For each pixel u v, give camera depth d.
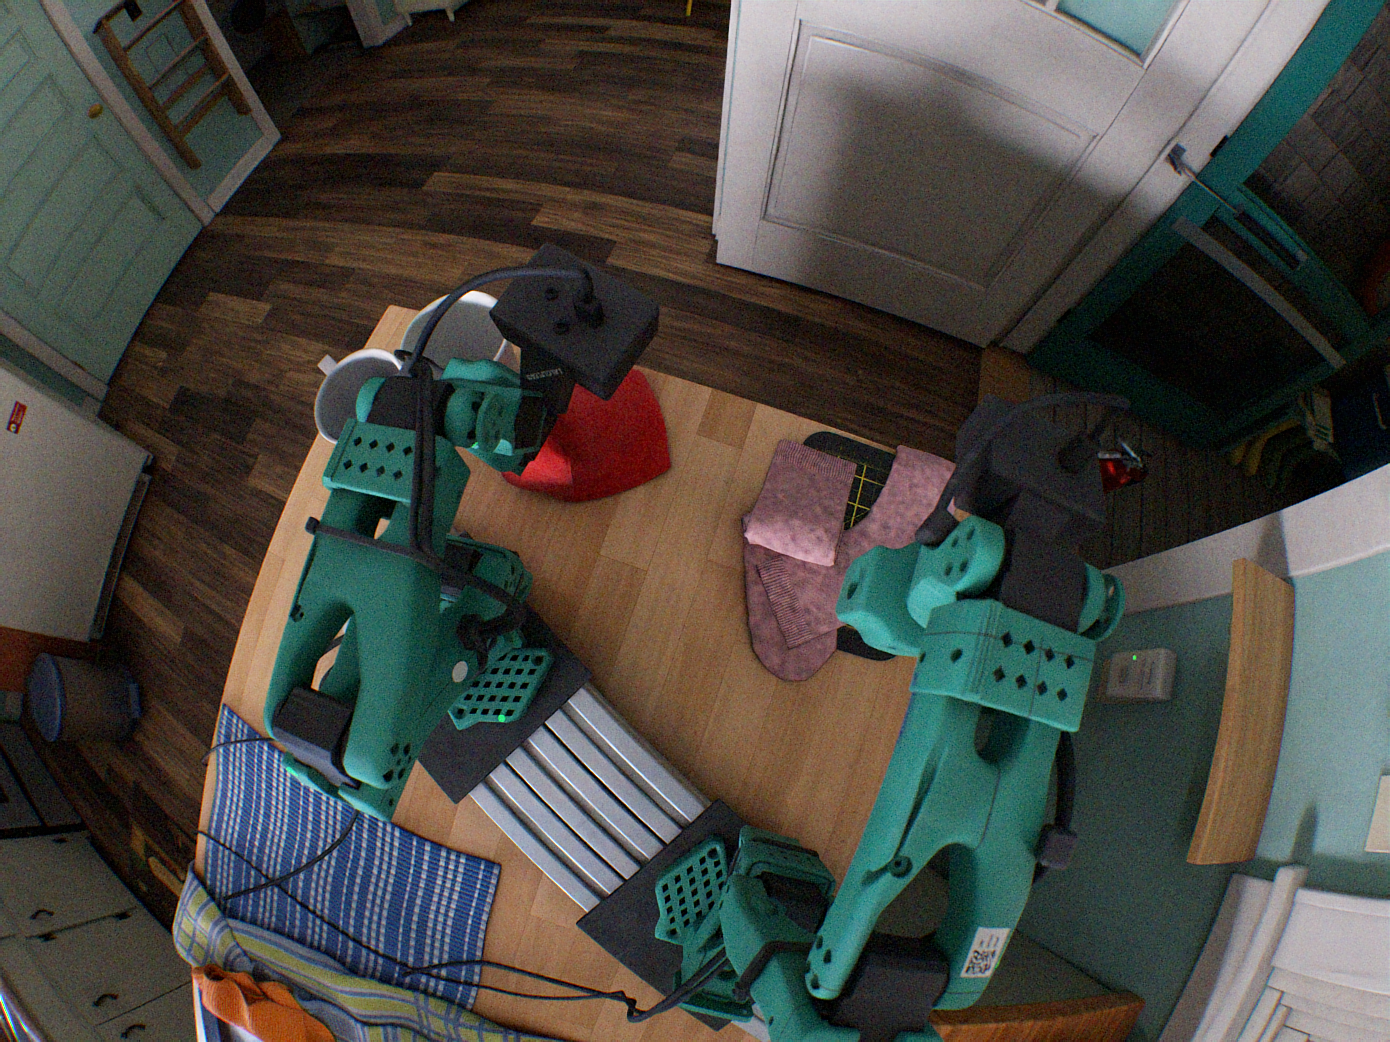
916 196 1.122
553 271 0.189
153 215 1.381
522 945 0.346
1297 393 0.978
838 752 0.401
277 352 1.501
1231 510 1.448
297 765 0.164
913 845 0.125
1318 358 0.831
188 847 1.020
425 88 1.929
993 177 0.977
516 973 0.337
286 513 0.439
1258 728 0.304
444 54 2.033
